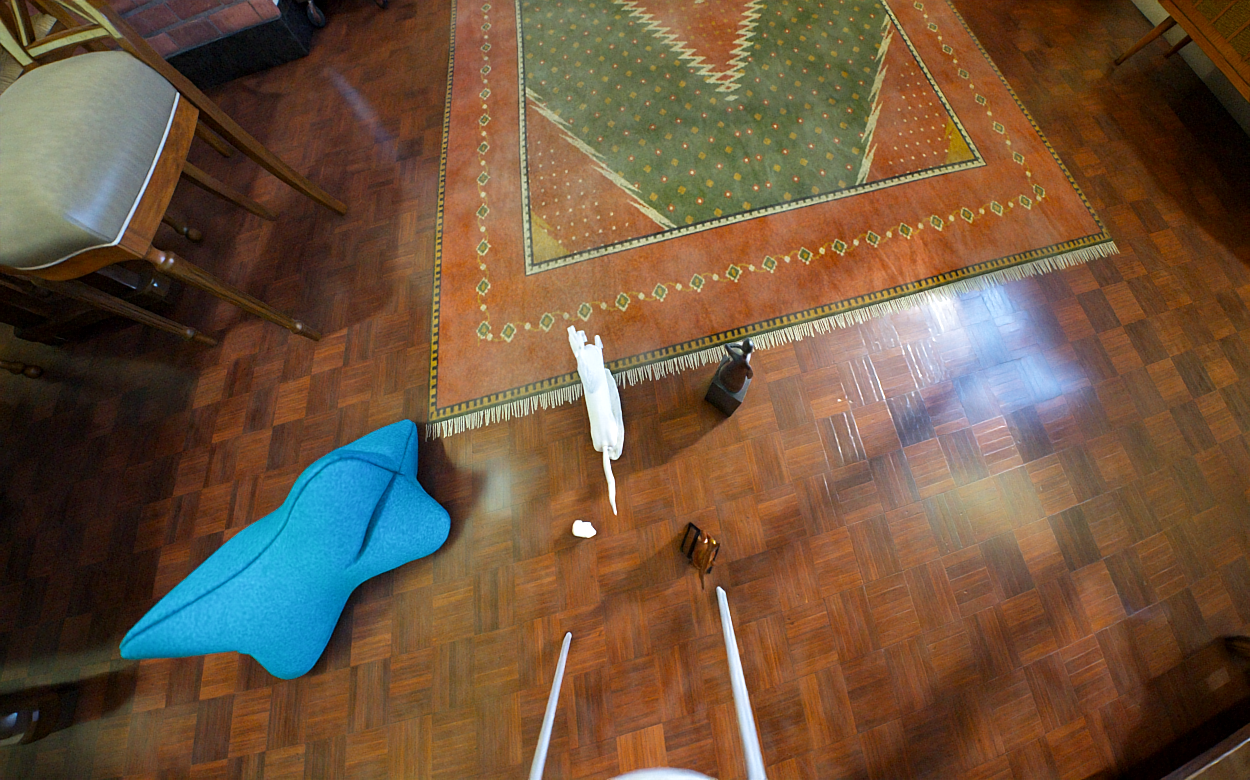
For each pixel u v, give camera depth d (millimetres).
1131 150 1017
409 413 829
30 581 724
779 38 1198
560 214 989
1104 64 1142
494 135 1097
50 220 454
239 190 1085
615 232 963
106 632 690
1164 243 909
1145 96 1092
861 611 674
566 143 1073
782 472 760
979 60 1144
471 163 1063
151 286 886
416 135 1120
